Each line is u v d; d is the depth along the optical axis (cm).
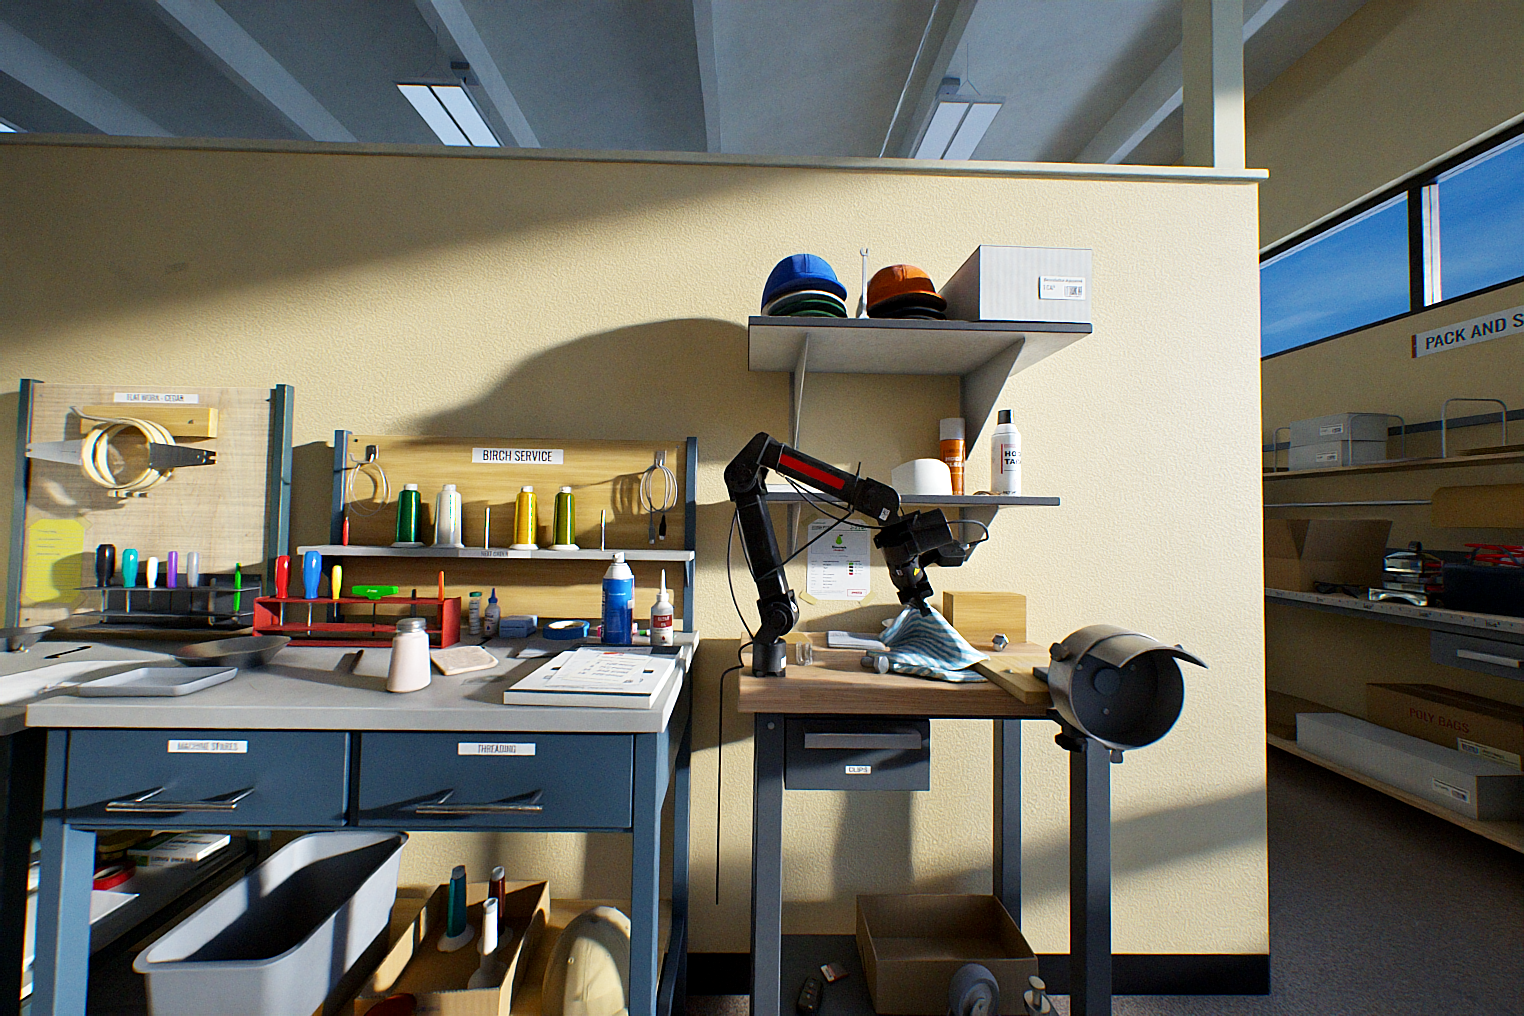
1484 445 205.4
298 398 121.6
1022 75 291.6
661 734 73.5
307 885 102.1
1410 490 228.1
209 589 111.0
